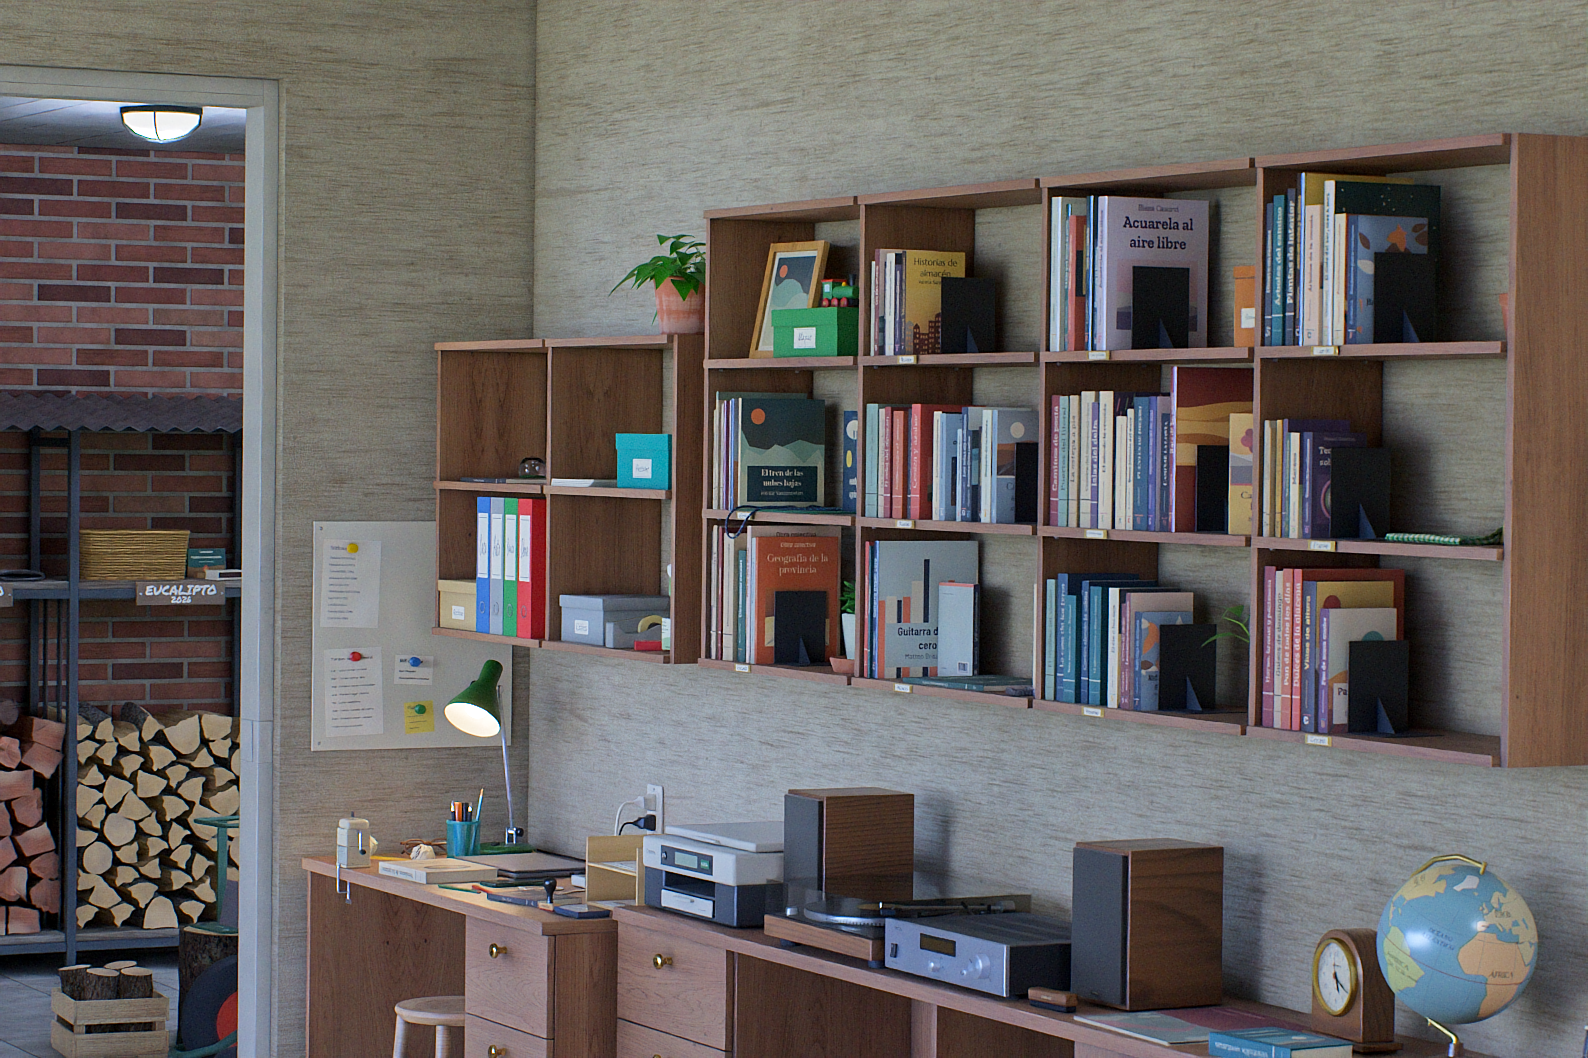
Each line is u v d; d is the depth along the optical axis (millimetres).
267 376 9554
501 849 9597
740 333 8464
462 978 9740
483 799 9805
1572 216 6091
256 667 9574
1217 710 6980
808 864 7921
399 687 9684
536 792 9816
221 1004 10693
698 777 9035
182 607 13511
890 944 7389
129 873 13019
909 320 7698
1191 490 6885
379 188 9633
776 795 8701
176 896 13238
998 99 7871
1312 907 6941
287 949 9576
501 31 9771
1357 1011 6494
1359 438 6567
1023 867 7790
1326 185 6485
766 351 8386
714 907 8205
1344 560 6730
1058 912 7677
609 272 9446
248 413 9621
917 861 8157
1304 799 6961
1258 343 6642
